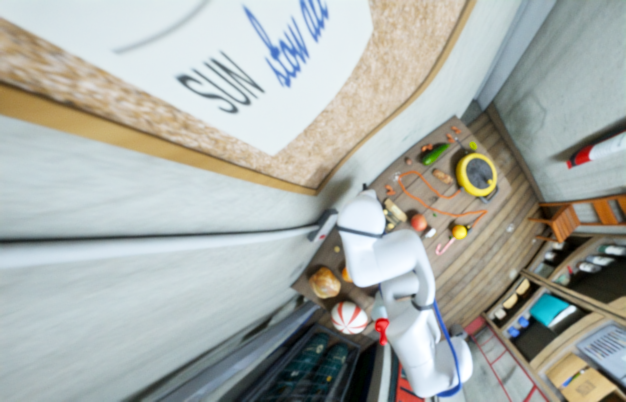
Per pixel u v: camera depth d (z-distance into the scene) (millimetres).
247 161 154
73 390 411
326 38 141
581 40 1020
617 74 1017
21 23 106
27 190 146
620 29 971
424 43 224
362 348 1892
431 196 764
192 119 129
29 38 108
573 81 1079
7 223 157
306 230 357
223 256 254
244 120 136
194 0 111
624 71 1008
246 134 141
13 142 131
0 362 264
